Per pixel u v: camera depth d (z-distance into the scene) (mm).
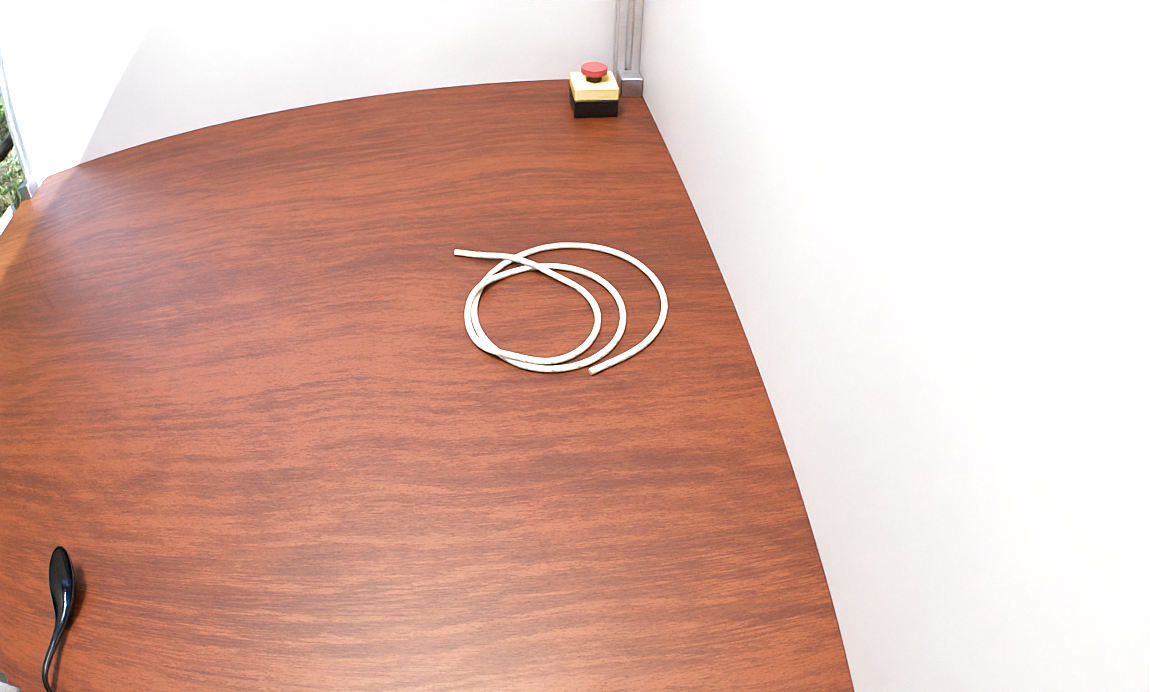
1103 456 199
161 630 453
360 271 755
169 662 434
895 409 398
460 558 525
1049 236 232
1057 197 220
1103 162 181
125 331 692
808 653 464
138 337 685
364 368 658
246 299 726
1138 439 175
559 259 767
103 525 515
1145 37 121
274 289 737
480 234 798
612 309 715
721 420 619
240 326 697
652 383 649
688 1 729
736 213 682
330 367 658
